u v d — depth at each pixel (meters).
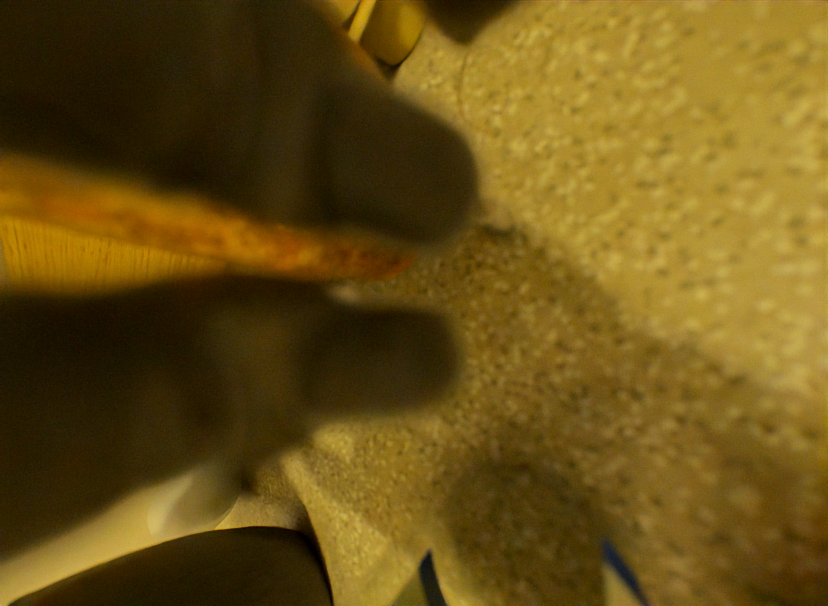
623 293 0.067
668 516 0.060
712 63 0.058
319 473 0.155
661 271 0.062
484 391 0.090
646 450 0.063
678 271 0.060
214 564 0.113
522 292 0.083
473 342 0.093
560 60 0.078
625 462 0.065
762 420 0.052
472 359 0.093
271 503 0.196
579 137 0.074
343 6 0.090
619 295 0.067
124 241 0.058
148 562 0.107
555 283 0.077
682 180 0.060
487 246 0.091
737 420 0.054
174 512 0.184
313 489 0.158
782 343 0.051
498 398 0.087
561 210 0.077
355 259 0.087
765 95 0.053
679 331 0.060
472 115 0.097
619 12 0.069
